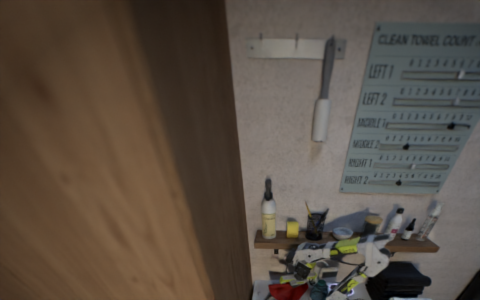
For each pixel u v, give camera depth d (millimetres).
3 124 253
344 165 737
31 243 375
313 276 889
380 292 950
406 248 822
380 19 513
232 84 590
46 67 218
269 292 1055
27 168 287
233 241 653
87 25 197
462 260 1024
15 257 399
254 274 1118
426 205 836
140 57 211
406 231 836
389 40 530
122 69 217
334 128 667
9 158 279
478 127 658
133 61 213
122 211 328
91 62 214
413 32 521
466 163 729
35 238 367
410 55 548
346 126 663
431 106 618
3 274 432
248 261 987
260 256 1033
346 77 585
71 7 190
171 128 270
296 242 829
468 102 610
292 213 872
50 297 481
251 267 1084
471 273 1081
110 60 213
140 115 244
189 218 334
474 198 812
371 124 651
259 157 729
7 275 433
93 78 223
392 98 607
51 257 397
